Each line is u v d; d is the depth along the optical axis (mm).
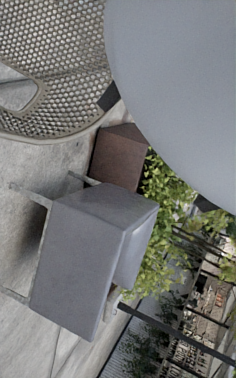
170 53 51
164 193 2624
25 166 1985
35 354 3217
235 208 68
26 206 2150
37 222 2353
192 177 67
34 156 2034
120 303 5422
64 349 4040
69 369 4589
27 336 2893
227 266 2624
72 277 1820
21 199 2069
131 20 56
